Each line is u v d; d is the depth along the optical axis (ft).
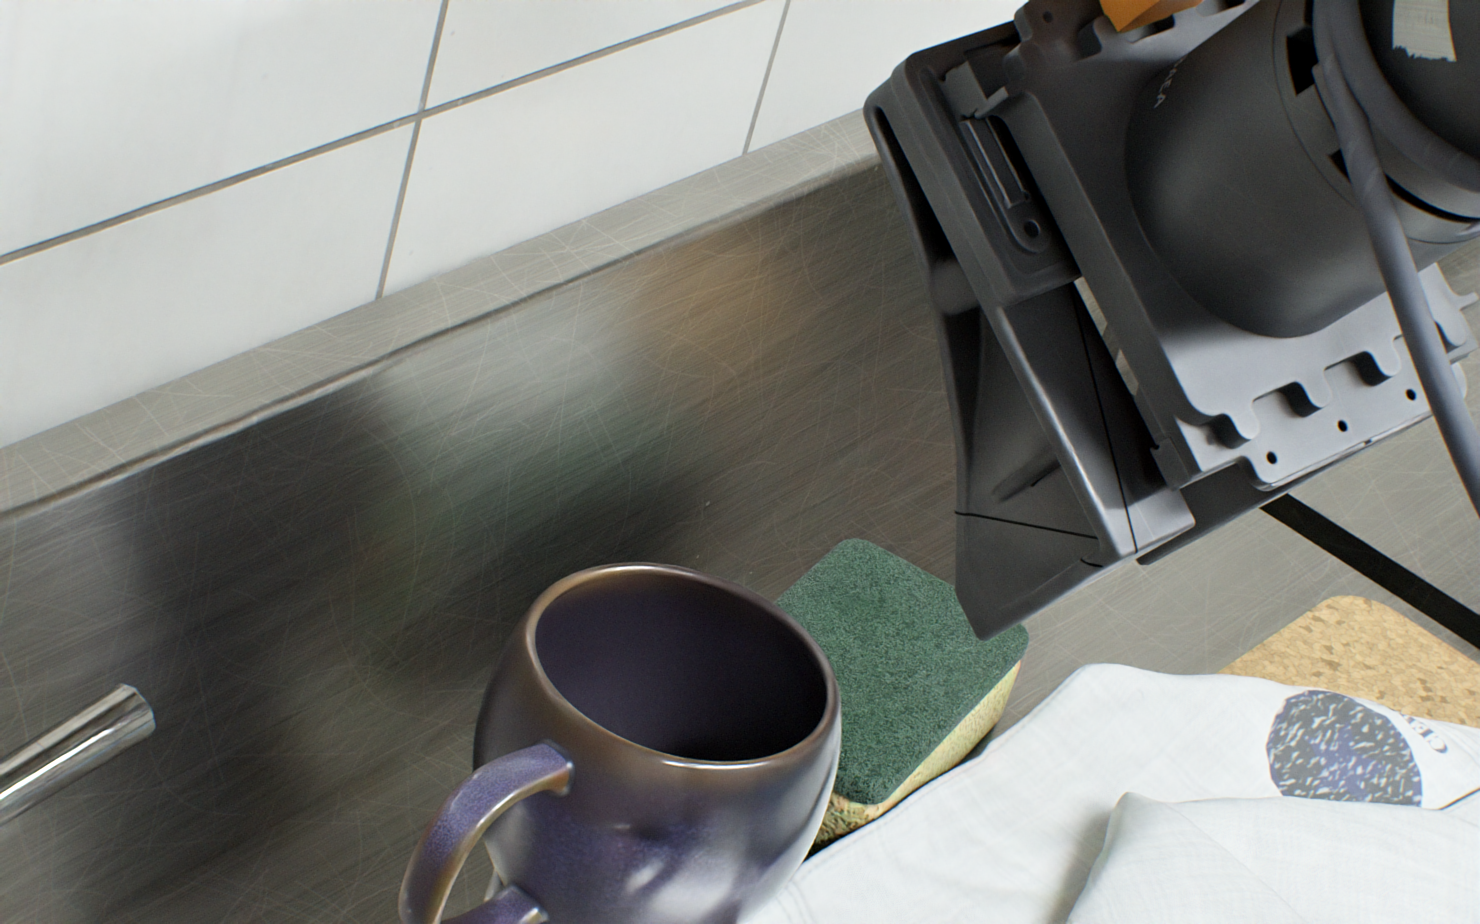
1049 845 3.345
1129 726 3.467
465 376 2.948
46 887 2.864
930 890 3.228
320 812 3.137
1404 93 1.951
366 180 2.825
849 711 3.266
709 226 3.146
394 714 3.168
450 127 2.879
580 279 3.019
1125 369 4.106
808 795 2.883
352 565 2.970
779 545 3.618
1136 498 2.171
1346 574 3.874
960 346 2.265
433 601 3.112
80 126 2.508
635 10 3.004
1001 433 2.294
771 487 3.529
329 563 2.939
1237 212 2.077
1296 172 2.032
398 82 2.787
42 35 2.424
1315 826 3.366
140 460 2.653
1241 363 2.145
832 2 3.264
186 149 2.619
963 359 2.273
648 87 3.089
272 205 2.743
